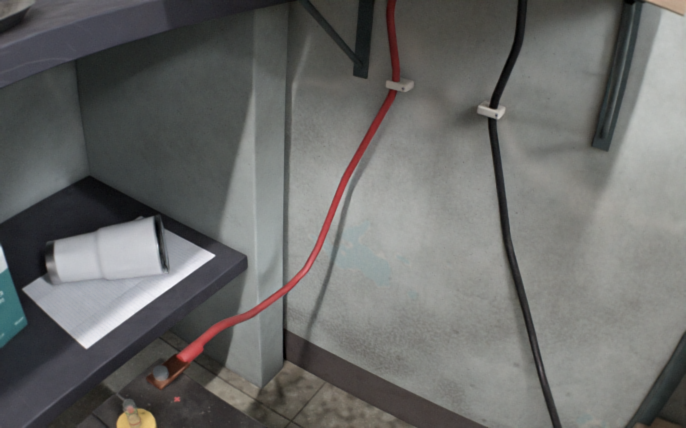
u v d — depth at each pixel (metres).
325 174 0.902
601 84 0.599
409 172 0.811
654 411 0.699
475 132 0.724
